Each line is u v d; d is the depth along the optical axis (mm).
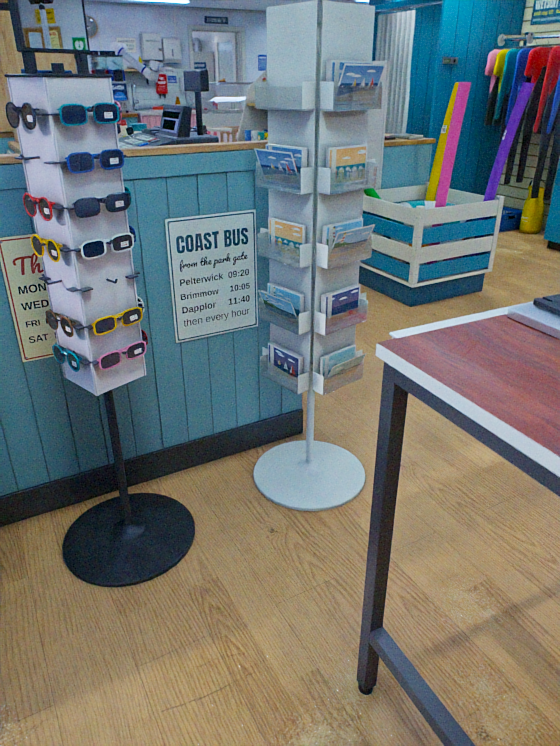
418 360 894
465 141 5328
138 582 1609
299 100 1435
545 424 727
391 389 961
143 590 1590
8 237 1509
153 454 1991
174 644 1437
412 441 2243
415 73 5942
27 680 1352
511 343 951
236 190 1770
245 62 9899
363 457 2149
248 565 1671
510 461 748
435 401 863
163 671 1372
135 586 1603
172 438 2013
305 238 1553
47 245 1289
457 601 1553
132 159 1581
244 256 1868
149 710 1287
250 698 1311
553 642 1439
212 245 1798
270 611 1526
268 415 2186
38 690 1330
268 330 2033
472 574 1638
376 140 3793
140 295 1751
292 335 1735
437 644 1435
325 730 1246
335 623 1491
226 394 2053
